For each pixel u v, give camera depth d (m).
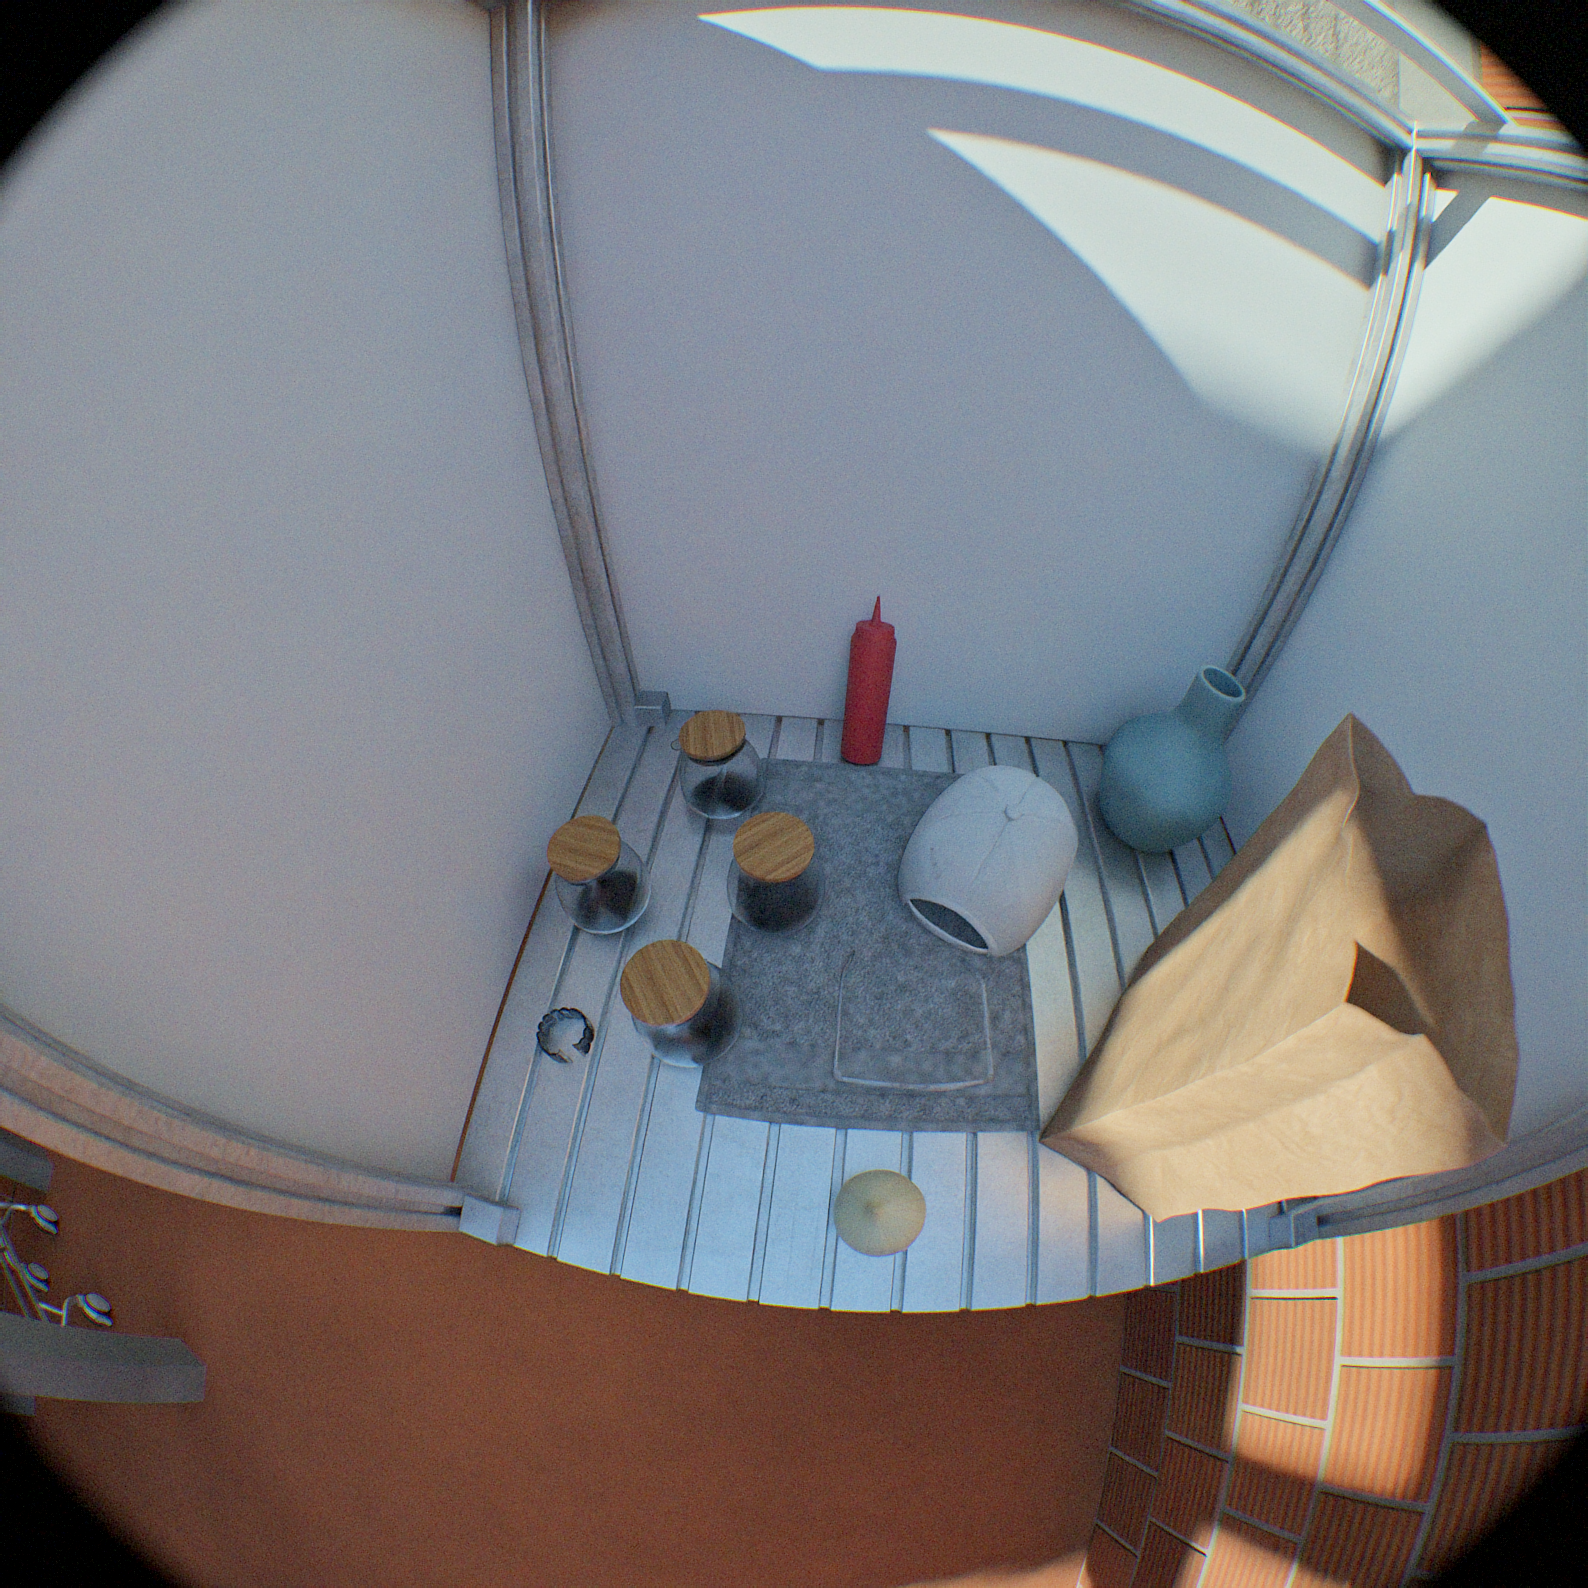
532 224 0.288
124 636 0.125
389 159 0.144
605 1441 0.567
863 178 0.283
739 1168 0.413
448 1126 0.392
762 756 0.725
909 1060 0.473
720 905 0.584
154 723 0.150
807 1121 0.438
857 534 0.562
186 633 0.162
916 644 0.662
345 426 0.232
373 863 0.328
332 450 0.229
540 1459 0.509
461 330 0.301
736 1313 0.789
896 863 0.614
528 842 0.558
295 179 0.096
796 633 0.670
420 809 0.380
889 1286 0.343
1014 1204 0.383
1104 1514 0.362
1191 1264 0.316
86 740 0.111
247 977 0.210
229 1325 0.478
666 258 0.350
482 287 0.301
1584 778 0.129
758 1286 0.352
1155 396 0.389
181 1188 0.109
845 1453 0.577
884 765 0.715
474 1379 0.612
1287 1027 0.178
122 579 0.117
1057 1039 0.481
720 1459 0.563
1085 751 0.736
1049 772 0.709
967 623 0.630
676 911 0.579
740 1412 0.641
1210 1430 0.330
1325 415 0.335
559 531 0.540
